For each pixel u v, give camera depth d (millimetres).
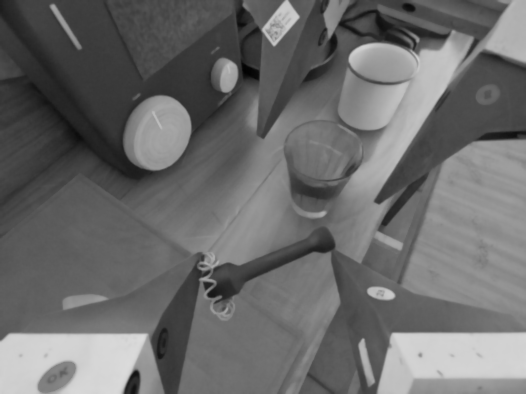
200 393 237
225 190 344
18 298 288
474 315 76
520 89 85
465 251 260
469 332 71
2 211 347
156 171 366
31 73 241
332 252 128
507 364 60
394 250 1007
